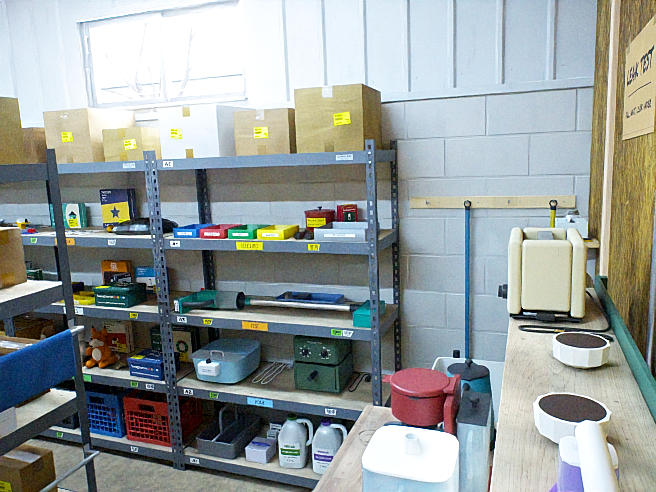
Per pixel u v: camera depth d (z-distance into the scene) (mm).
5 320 3391
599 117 2224
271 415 3378
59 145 3038
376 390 2561
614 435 758
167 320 2935
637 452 714
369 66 2796
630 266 1494
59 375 1779
